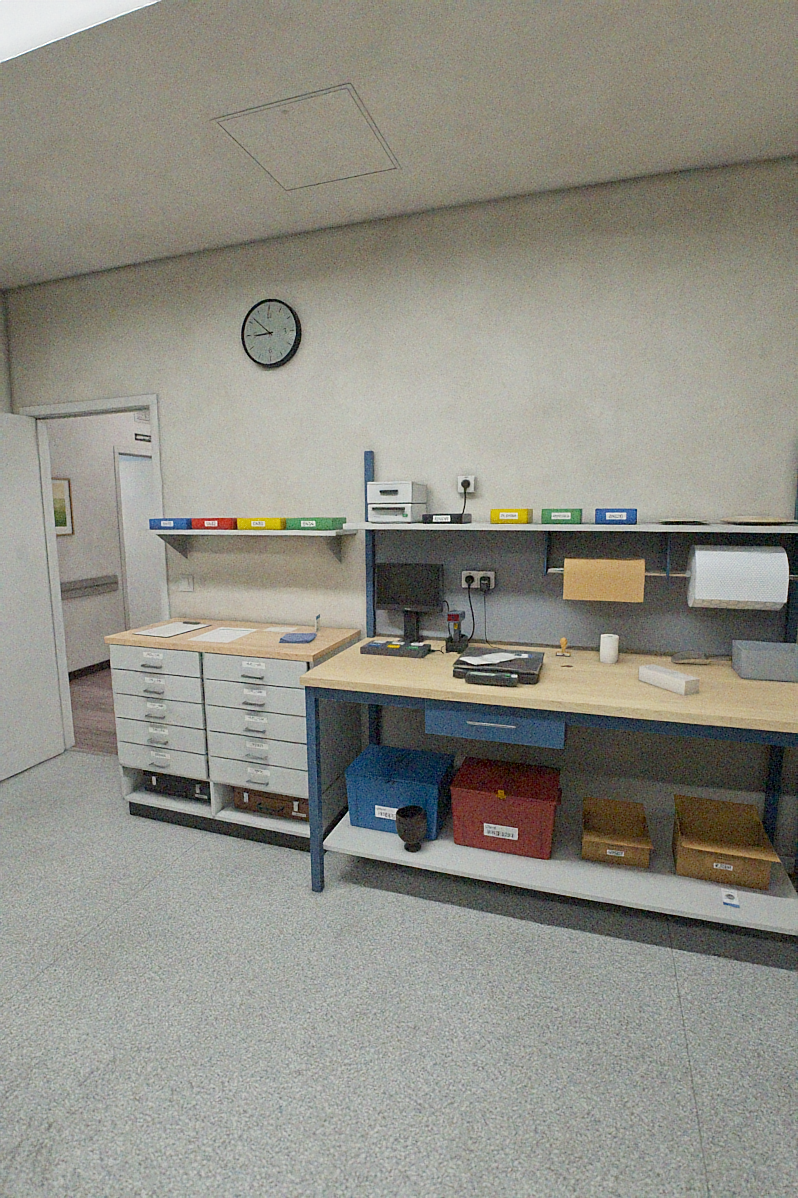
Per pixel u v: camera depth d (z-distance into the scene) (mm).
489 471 2575
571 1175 1291
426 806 2332
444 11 1452
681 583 2371
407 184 2292
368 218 2570
